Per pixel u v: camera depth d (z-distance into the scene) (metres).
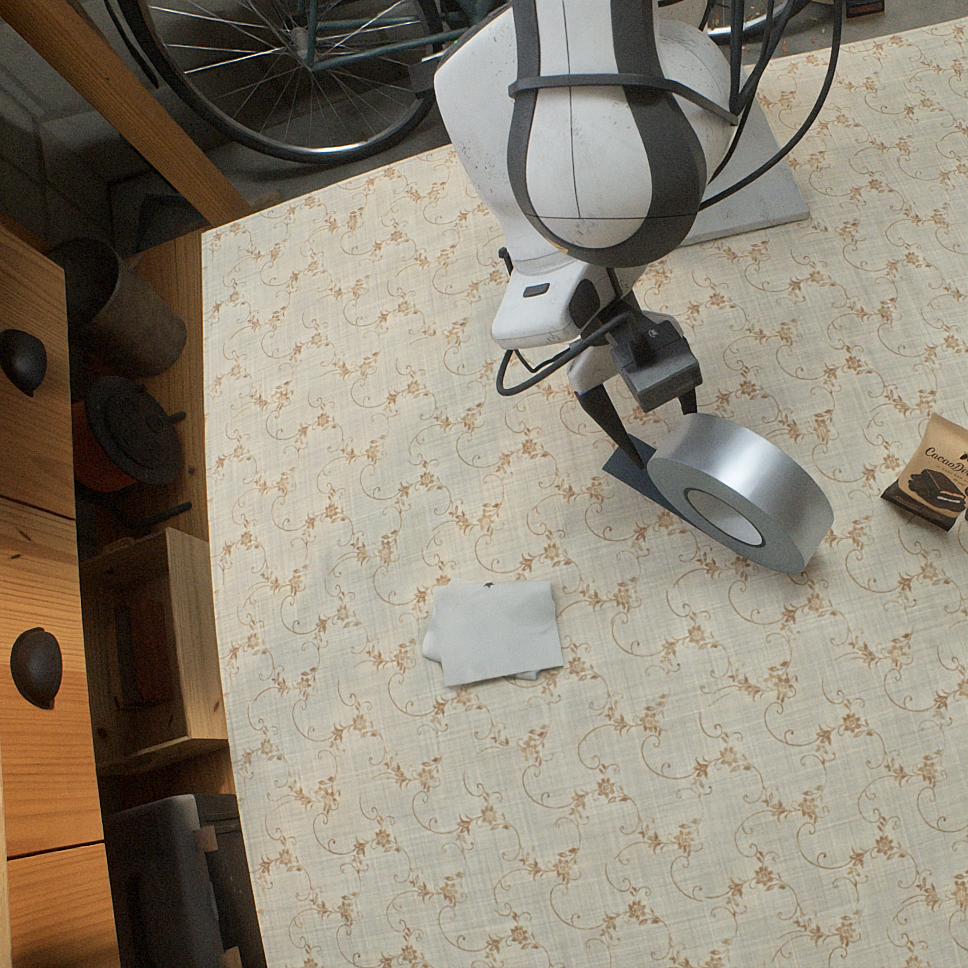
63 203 1.599
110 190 1.778
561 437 0.682
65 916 0.625
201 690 1.106
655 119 0.260
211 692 1.132
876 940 0.570
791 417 0.667
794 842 0.592
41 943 0.596
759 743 0.611
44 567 0.717
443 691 0.643
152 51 1.271
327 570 0.677
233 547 0.692
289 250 0.767
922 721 0.603
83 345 1.219
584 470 0.673
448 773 0.627
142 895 0.982
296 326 0.742
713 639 0.632
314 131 1.751
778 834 0.595
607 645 0.639
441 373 0.709
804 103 0.749
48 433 0.769
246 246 0.776
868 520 0.642
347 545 0.680
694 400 0.551
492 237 0.741
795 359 0.679
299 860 0.622
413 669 0.649
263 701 0.656
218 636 0.674
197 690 1.095
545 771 0.621
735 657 0.627
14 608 0.667
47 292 0.825
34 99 1.557
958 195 0.707
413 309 0.730
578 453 0.677
